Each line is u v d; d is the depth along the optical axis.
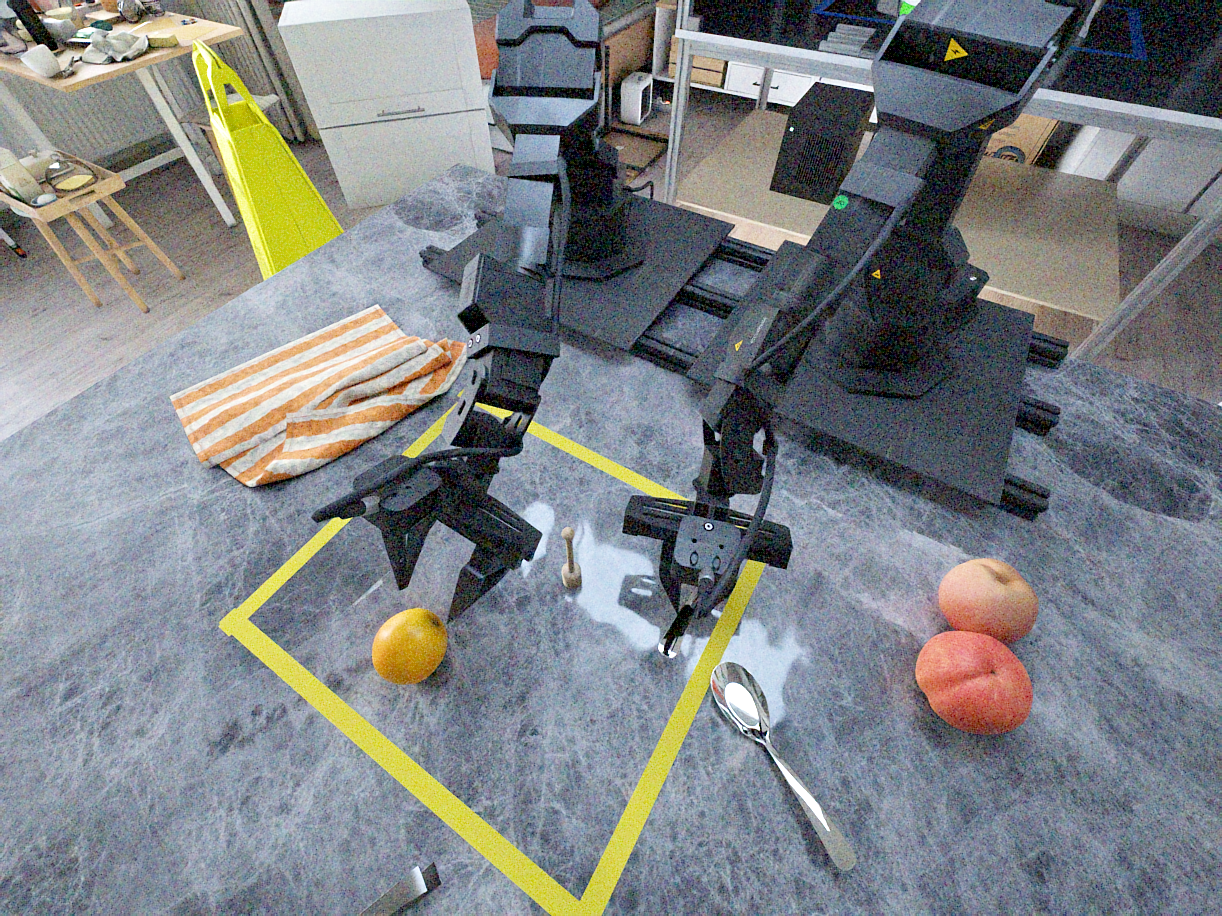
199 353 0.787
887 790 0.443
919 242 0.575
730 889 0.406
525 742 0.469
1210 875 0.406
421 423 0.698
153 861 0.421
